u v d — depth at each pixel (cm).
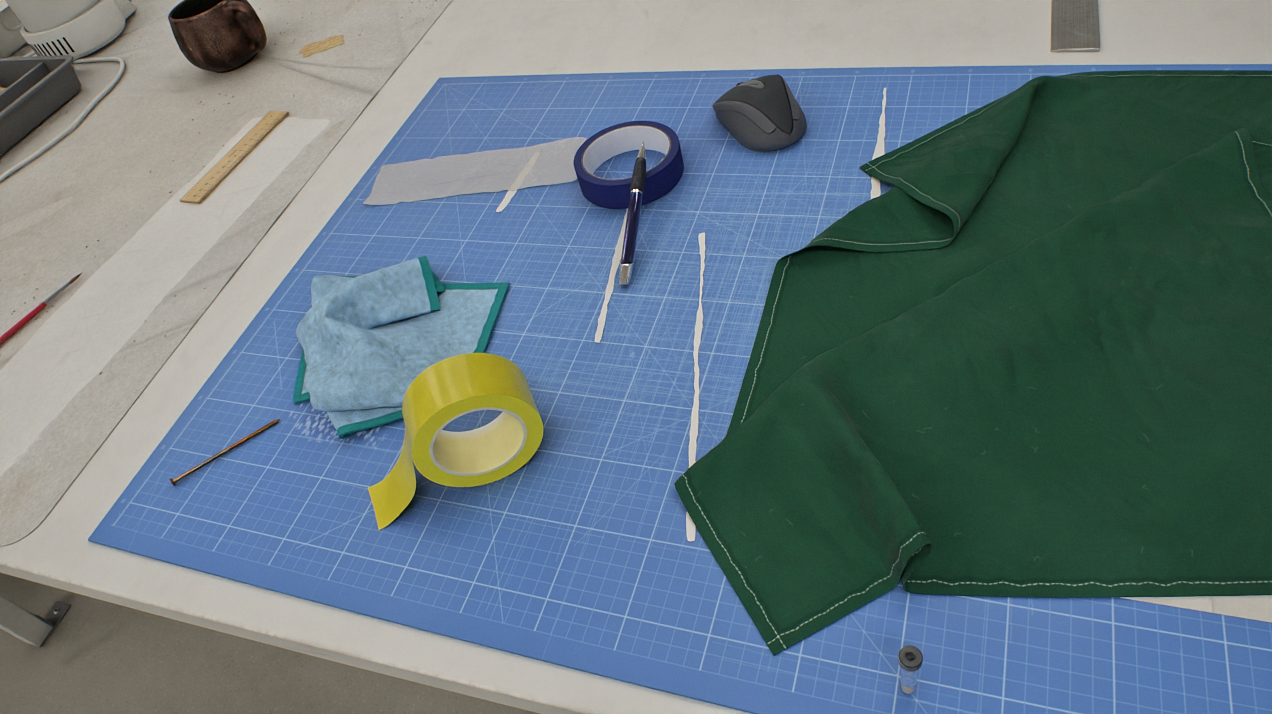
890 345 54.7
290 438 63.2
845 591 46.2
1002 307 56.1
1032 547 45.4
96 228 90.9
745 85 74.2
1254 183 58.3
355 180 85.6
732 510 50.9
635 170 69.5
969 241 61.2
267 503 59.5
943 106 72.4
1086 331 53.3
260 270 78.9
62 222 93.6
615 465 55.2
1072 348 52.9
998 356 53.3
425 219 77.9
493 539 53.5
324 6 117.8
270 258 79.8
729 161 73.8
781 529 49.5
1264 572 41.9
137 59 120.8
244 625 53.6
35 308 81.9
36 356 77.6
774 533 49.4
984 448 50.0
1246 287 53.2
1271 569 41.9
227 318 75.2
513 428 56.1
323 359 65.7
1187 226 57.2
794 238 65.6
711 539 50.0
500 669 48.0
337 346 64.2
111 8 126.1
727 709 43.8
